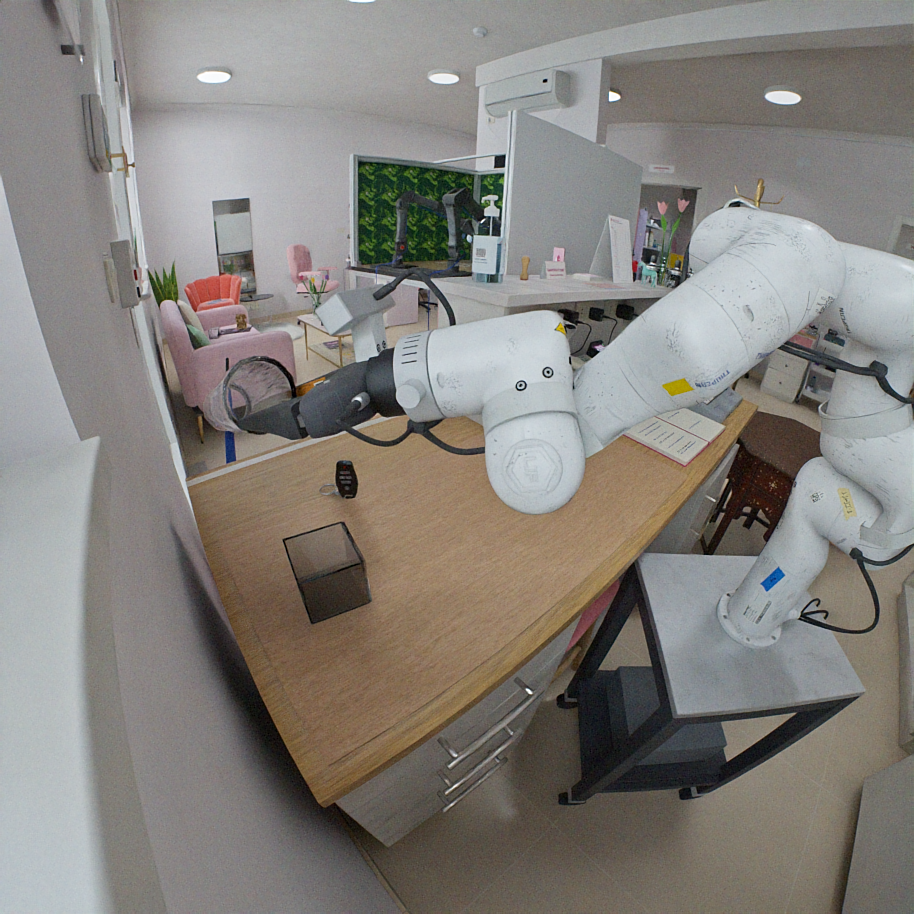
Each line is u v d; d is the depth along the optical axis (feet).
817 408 10.882
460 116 14.786
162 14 4.834
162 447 2.938
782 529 1.468
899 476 0.866
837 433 1.085
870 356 0.849
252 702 1.873
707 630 1.738
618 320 4.533
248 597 1.460
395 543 1.809
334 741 1.009
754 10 4.114
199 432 7.092
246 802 0.737
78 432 0.751
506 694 1.584
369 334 1.027
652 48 5.797
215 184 12.198
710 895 1.706
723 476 3.816
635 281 4.100
